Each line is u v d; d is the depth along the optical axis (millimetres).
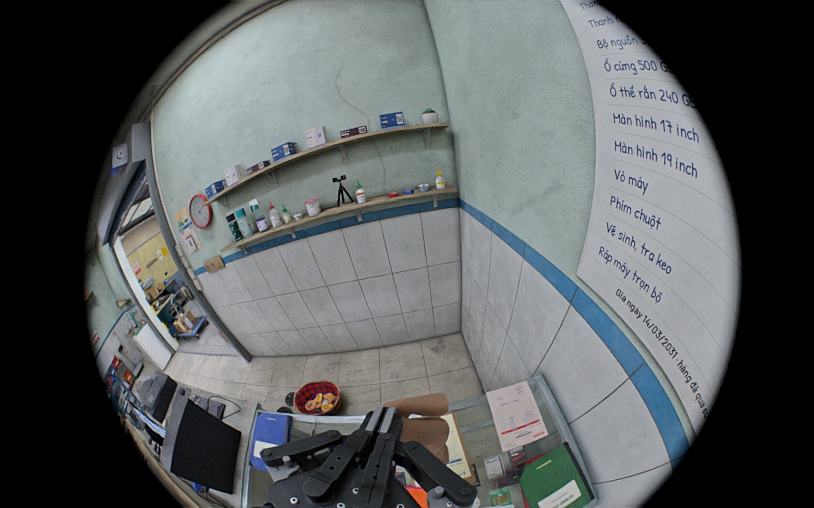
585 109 195
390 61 674
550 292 493
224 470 217
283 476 55
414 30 547
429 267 1423
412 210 1189
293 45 476
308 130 760
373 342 1791
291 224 979
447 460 227
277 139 821
